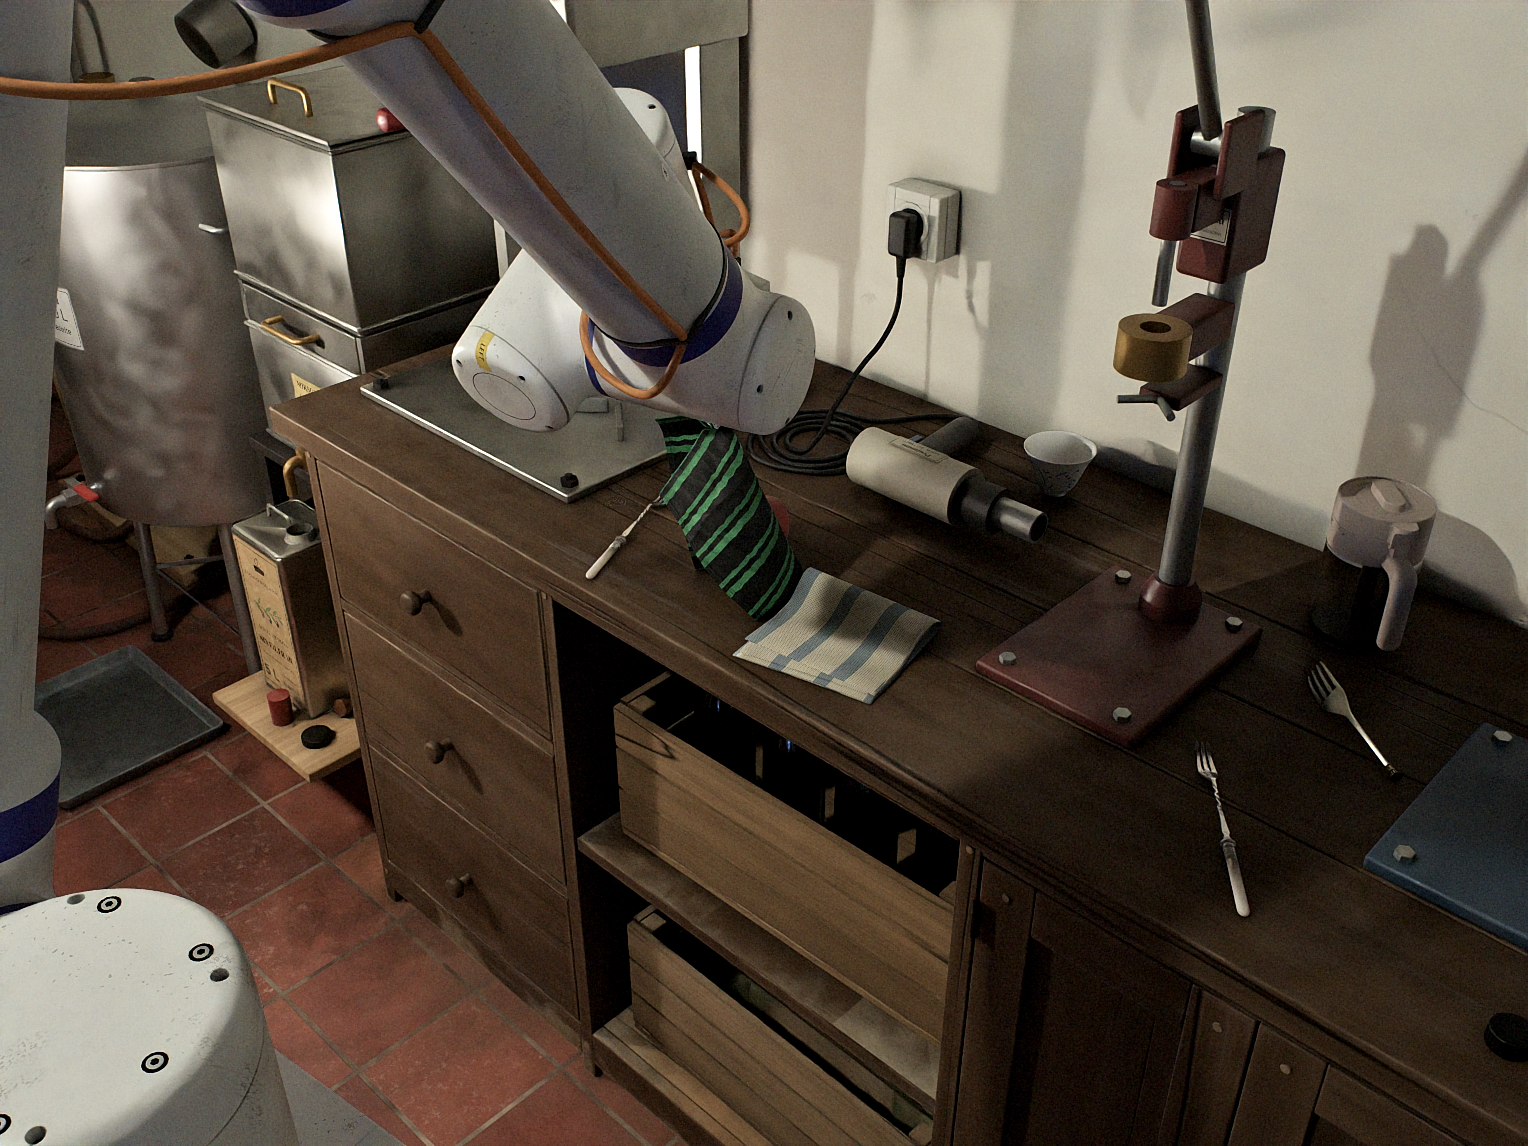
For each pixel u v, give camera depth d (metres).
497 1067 2.040
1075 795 1.228
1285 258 1.471
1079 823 1.198
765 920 1.652
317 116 1.943
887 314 1.878
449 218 2.027
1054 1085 1.323
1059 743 1.287
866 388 1.911
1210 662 1.366
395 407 1.843
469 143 0.730
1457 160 1.320
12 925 0.667
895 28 1.697
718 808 1.627
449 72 0.666
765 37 1.842
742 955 1.629
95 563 3.174
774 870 1.598
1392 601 1.326
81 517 3.344
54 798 0.737
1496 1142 0.964
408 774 2.073
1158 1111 1.237
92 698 2.759
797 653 1.391
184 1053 0.606
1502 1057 0.996
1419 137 1.336
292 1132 0.703
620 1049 1.955
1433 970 1.064
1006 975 1.299
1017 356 1.756
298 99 2.018
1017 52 1.596
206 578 3.050
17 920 0.669
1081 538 1.586
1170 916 1.110
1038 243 1.673
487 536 1.597
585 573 1.526
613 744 1.777
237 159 2.042
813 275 1.943
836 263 1.906
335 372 2.083
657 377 0.987
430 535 1.744
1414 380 1.427
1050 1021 1.292
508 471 1.711
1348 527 1.354
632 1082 1.945
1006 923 1.271
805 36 1.796
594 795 1.787
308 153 1.898
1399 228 1.380
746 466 1.407
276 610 2.272
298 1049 2.066
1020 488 1.681
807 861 1.548
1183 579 1.411
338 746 2.293
